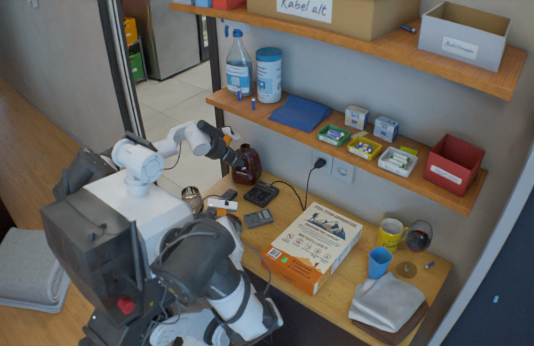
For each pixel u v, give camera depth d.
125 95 2.219
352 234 1.256
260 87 1.240
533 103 0.805
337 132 1.101
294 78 1.281
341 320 1.066
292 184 1.559
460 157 0.970
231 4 0.922
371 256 1.167
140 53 4.037
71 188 0.896
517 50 0.750
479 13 0.757
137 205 0.789
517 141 0.880
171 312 1.033
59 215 0.714
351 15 0.724
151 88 4.100
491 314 0.796
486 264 0.728
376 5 0.689
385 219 1.262
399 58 0.690
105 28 1.920
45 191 2.725
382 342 0.995
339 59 1.128
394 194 1.248
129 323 0.869
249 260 1.253
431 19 0.660
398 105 1.076
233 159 1.434
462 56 0.660
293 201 1.480
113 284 0.725
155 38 3.859
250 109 1.236
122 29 2.011
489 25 0.757
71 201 0.761
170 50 4.089
